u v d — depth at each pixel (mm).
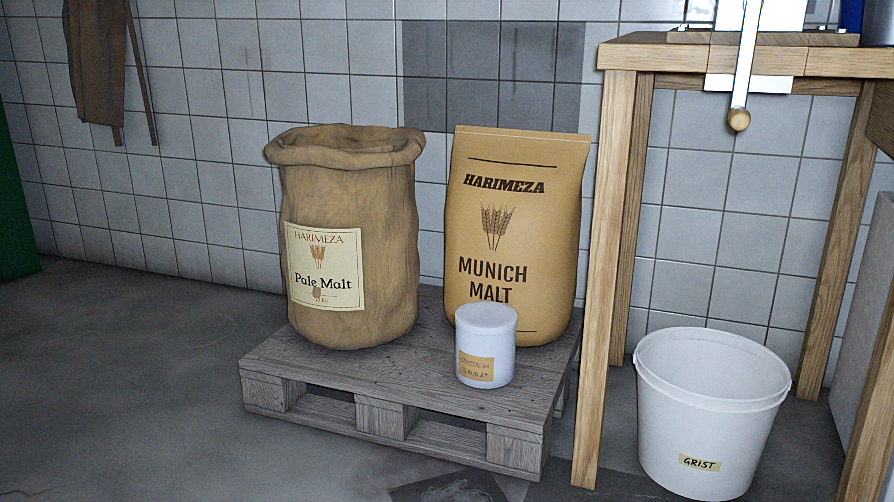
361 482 1349
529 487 1336
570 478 1361
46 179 2450
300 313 1567
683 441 1256
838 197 1468
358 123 1910
